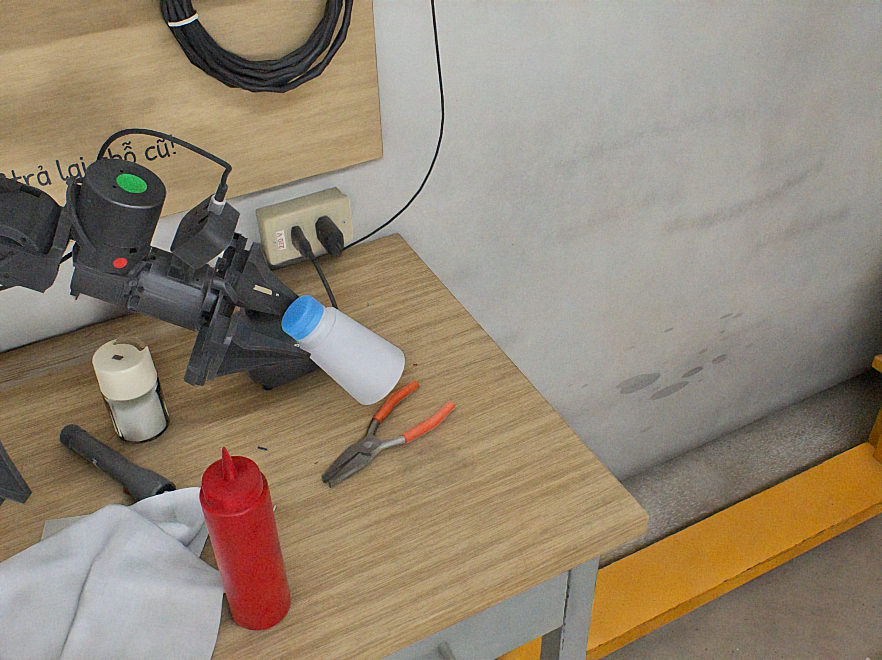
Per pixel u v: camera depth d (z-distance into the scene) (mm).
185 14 951
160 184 740
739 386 2001
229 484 727
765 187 1654
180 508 916
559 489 945
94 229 717
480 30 1197
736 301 1813
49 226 750
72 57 965
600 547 905
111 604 837
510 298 1509
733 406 2038
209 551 896
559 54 1277
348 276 1236
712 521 1792
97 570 848
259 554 763
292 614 840
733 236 1692
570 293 1572
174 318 775
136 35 982
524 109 1302
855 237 1881
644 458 1987
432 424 1007
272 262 1204
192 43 968
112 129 1027
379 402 1049
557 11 1235
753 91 1499
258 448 999
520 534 902
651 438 1954
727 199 1624
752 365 1977
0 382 1091
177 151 1078
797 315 1947
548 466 969
